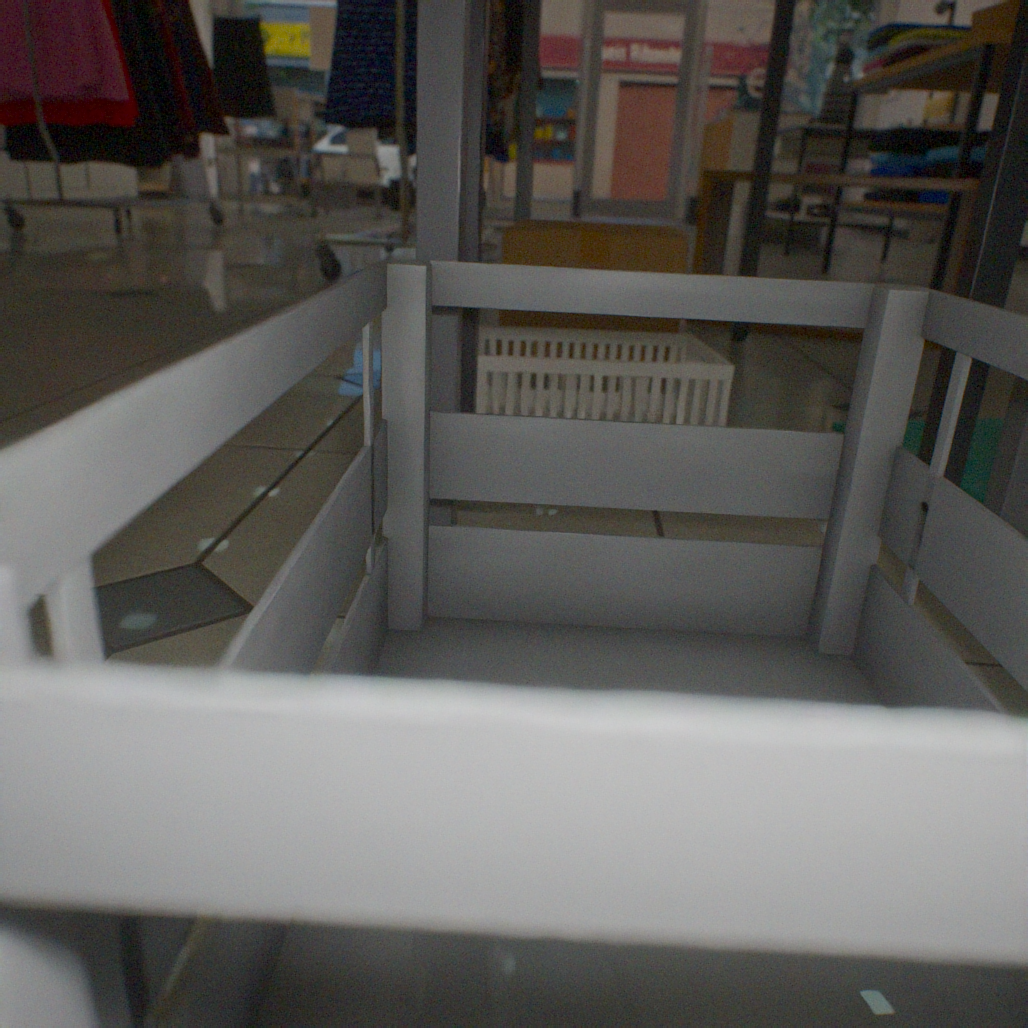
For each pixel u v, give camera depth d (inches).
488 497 23.82
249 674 11.69
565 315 56.43
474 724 3.40
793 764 3.42
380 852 3.64
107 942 7.88
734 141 268.68
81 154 152.97
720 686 22.41
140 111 152.03
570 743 3.42
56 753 3.51
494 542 24.30
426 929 14.74
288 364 12.75
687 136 369.32
